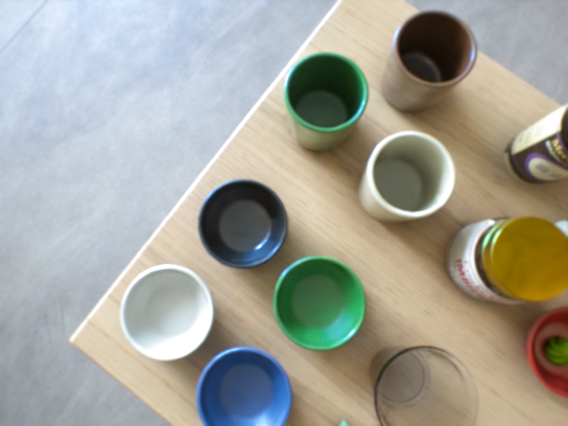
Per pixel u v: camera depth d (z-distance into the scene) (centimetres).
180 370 39.3
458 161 42.1
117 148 133.2
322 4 140.0
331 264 38.8
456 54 39.2
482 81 43.2
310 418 38.7
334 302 39.7
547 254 32.2
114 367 39.4
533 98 43.0
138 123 134.4
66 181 131.8
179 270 38.2
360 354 39.5
